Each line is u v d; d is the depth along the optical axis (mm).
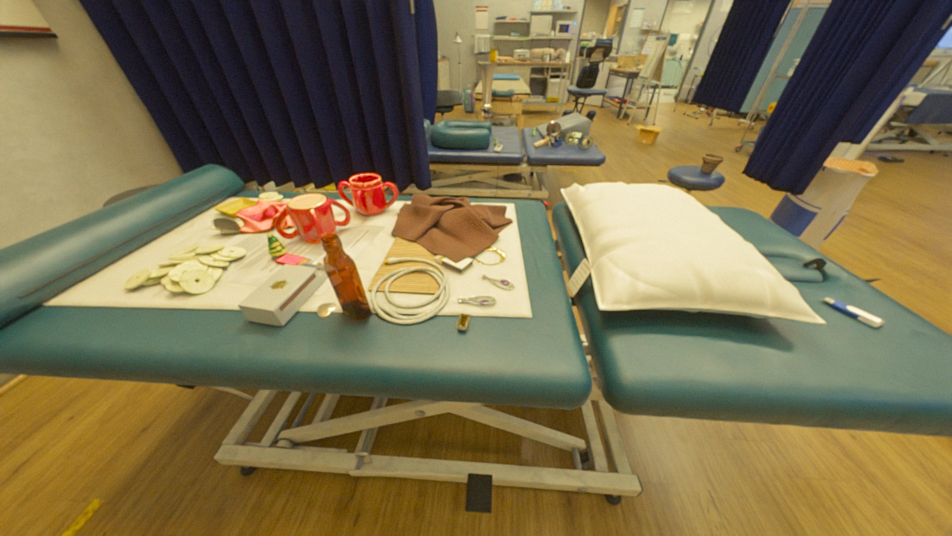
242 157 1746
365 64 1387
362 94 1421
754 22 3723
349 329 510
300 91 1501
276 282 541
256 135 1584
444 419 1107
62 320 523
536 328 516
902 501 921
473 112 6435
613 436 943
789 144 1713
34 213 1253
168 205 772
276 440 940
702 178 1831
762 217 867
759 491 936
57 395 1175
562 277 647
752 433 1076
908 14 1270
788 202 1976
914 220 2440
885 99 2440
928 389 430
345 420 850
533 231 791
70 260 589
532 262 676
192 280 569
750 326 520
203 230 773
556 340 495
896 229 2316
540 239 758
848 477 970
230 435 938
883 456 1021
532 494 923
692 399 430
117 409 1131
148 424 1087
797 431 1084
